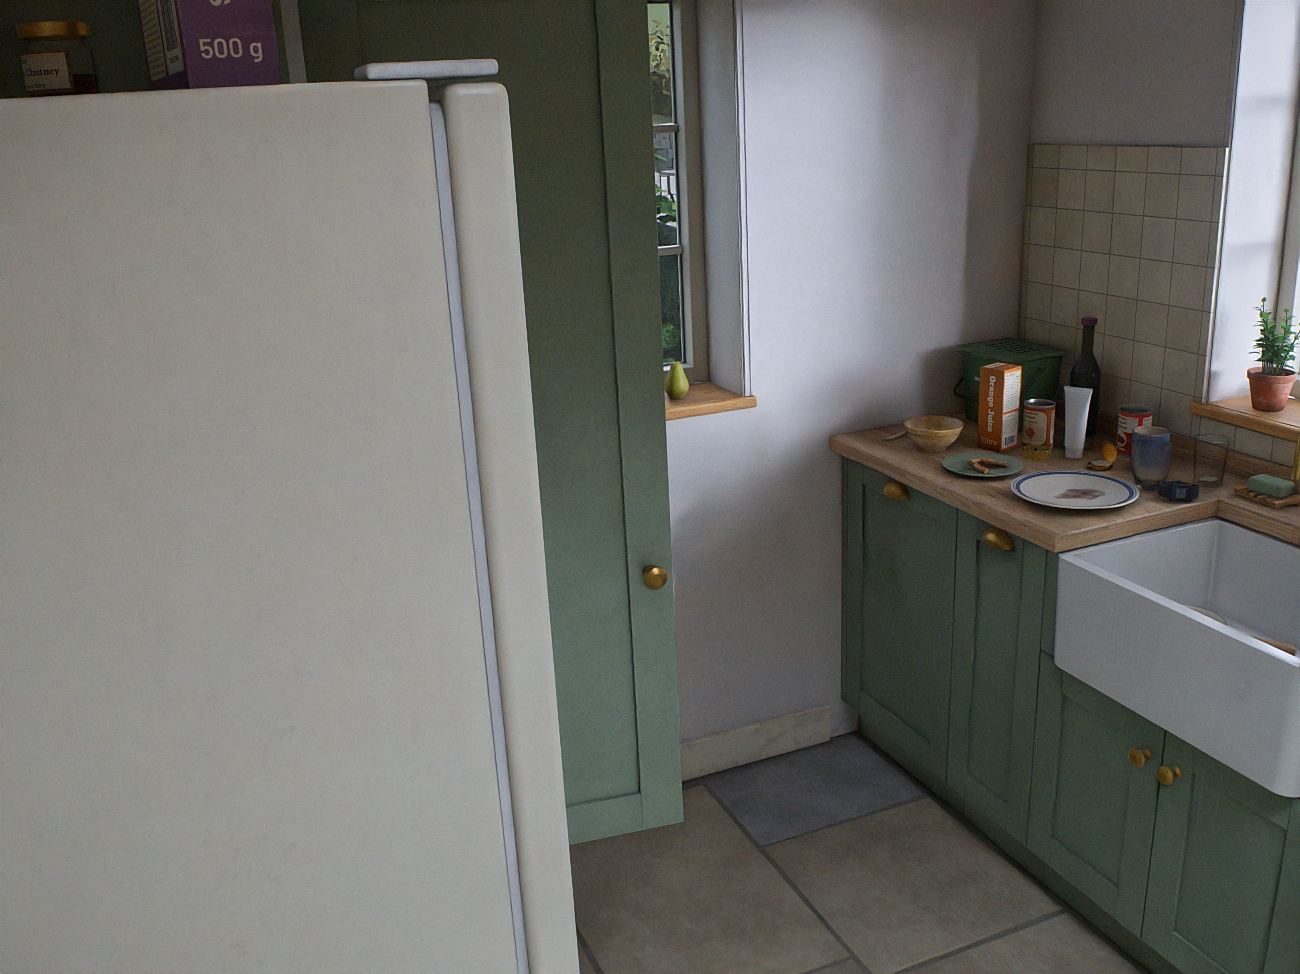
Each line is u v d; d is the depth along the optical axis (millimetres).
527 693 1039
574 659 1781
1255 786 1974
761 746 3235
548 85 1523
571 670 1785
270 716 951
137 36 1347
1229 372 2664
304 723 964
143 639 894
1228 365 2656
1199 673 2010
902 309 3041
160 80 966
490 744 1040
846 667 3253
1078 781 2420
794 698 3255
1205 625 1978
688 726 3140
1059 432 2978
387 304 897
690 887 2731
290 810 981
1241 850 2035
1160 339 2740
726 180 2813
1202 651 1995
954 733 2807
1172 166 2620
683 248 3002
